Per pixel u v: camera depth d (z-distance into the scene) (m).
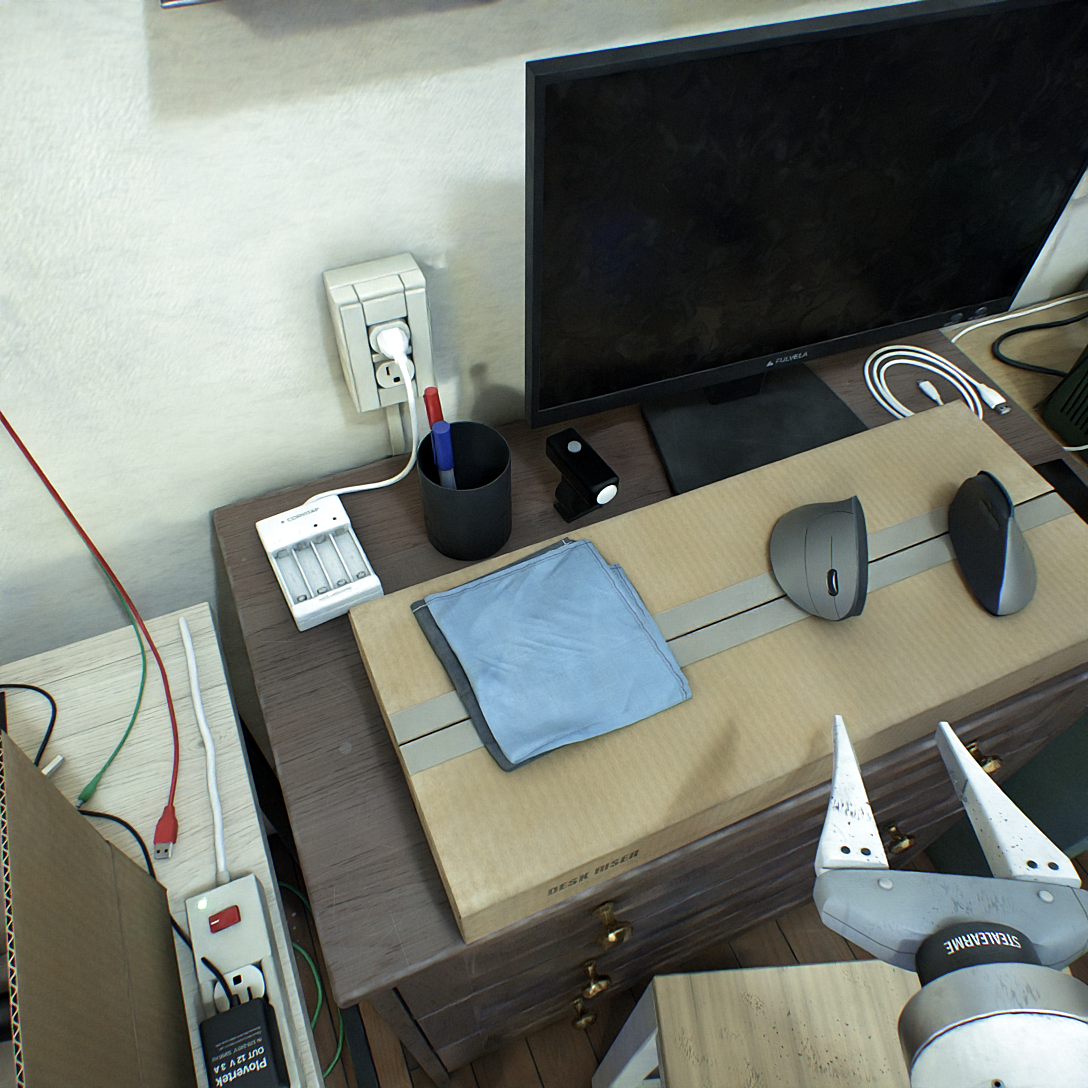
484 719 0.612
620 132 0.559
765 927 1.365
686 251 0.655
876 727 0.622
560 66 0.517
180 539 0.872
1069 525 0.734
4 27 0.505
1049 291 1.149
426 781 0.593
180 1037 0.590
